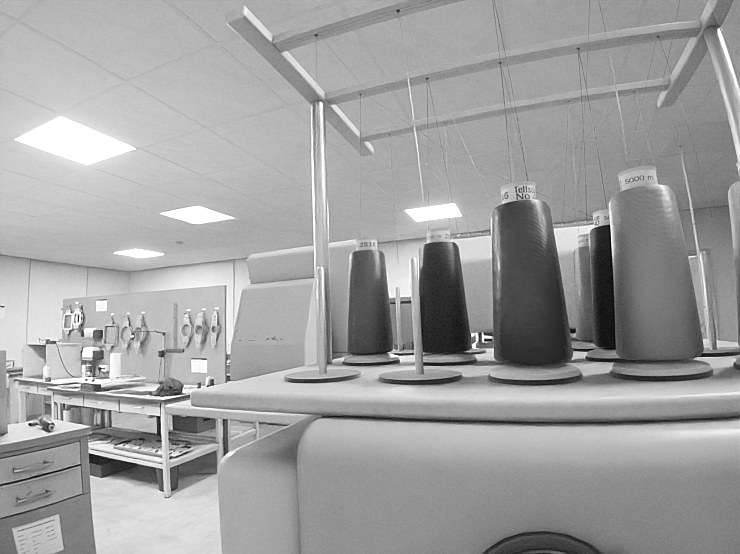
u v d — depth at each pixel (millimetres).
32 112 2056
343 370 318
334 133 2634
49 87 1856
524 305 238
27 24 1392
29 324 6135
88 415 4359
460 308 363
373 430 203
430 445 187
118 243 5509
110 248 5807
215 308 4140
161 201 3822
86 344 4821
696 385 183
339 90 439
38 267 6363
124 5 1411
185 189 3536
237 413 490
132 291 8080
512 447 175
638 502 150
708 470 143
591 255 338
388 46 1798
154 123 2351
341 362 418
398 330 500
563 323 238
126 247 5801
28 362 4544
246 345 683
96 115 2187
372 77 2037
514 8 1561
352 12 321
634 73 1993
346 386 255
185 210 4165
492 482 171
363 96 442
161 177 3218
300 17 1585
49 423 1495
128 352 4530
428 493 180
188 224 4718
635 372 216
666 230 217
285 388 256
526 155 3106
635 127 2622
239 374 683
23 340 6011
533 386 223
